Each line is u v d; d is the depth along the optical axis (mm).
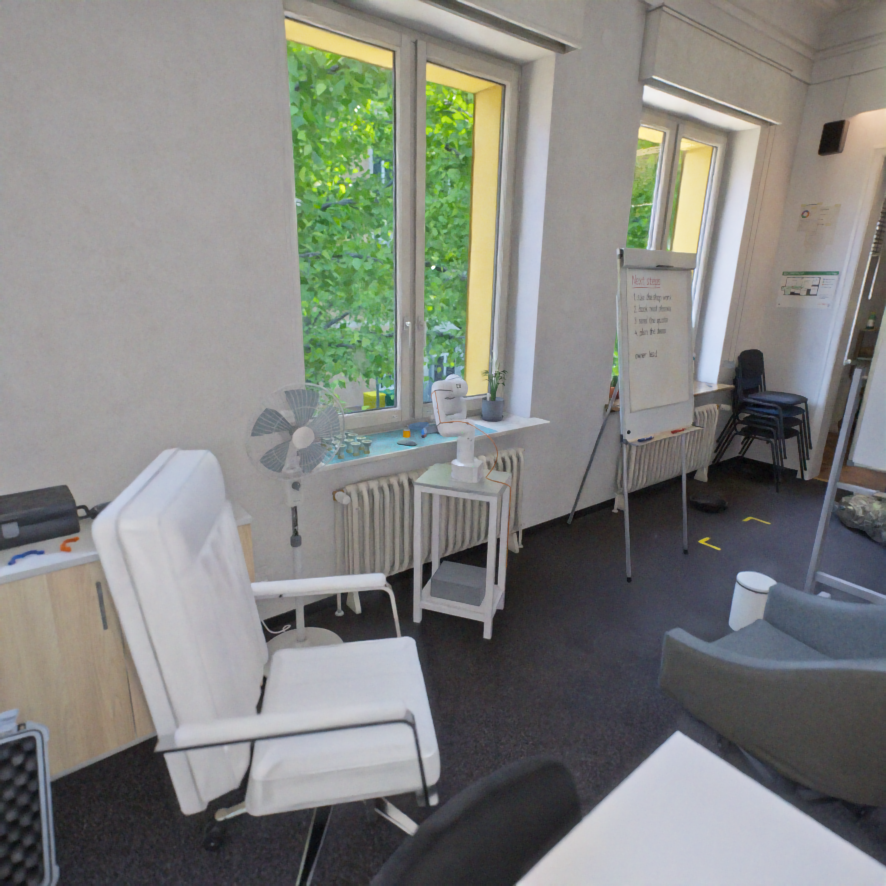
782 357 5035
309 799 1418
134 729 2000
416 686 1701
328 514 2785
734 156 4501
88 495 2125
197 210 2122
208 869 1650
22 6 1726
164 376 2185
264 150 2215
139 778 1934
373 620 2817
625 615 2912
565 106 3100
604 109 3285
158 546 1188
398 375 3125
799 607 1852
